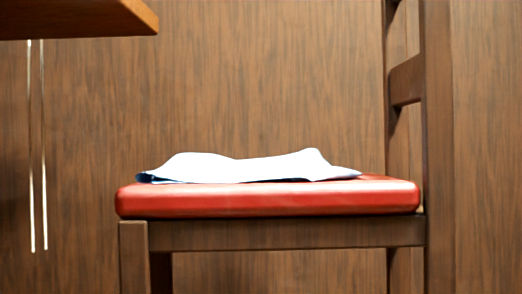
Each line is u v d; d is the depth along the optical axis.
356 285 2.102
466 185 2.097
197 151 2.104
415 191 1.274
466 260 2.098
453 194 1.273
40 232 2.110
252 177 1.314
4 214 2.110
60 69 2.107
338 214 1.277
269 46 2.101
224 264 2.105
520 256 2.096
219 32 2.102
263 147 2.102
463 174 2.097
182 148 2.104
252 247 1.278
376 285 2.101
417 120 2.097
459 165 2.097
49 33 1.773
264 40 2.101
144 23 1.690
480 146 2.096
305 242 1.279
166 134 2.105
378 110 2.098
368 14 2.097
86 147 2.107
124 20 1.627
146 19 1.700
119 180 2.107
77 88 2.106
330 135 2.100
